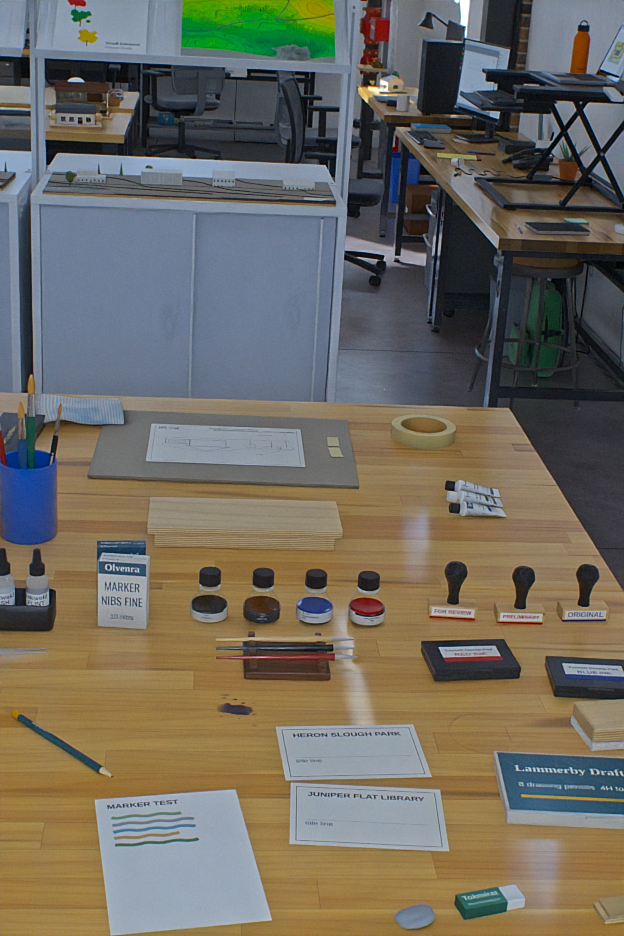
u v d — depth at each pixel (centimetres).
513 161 674.2
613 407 578.3
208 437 233.3
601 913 124.8
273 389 384.5
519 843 134.6
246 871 128.2
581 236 524.7
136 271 367.8
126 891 124.6
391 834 134.7
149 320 372.9
